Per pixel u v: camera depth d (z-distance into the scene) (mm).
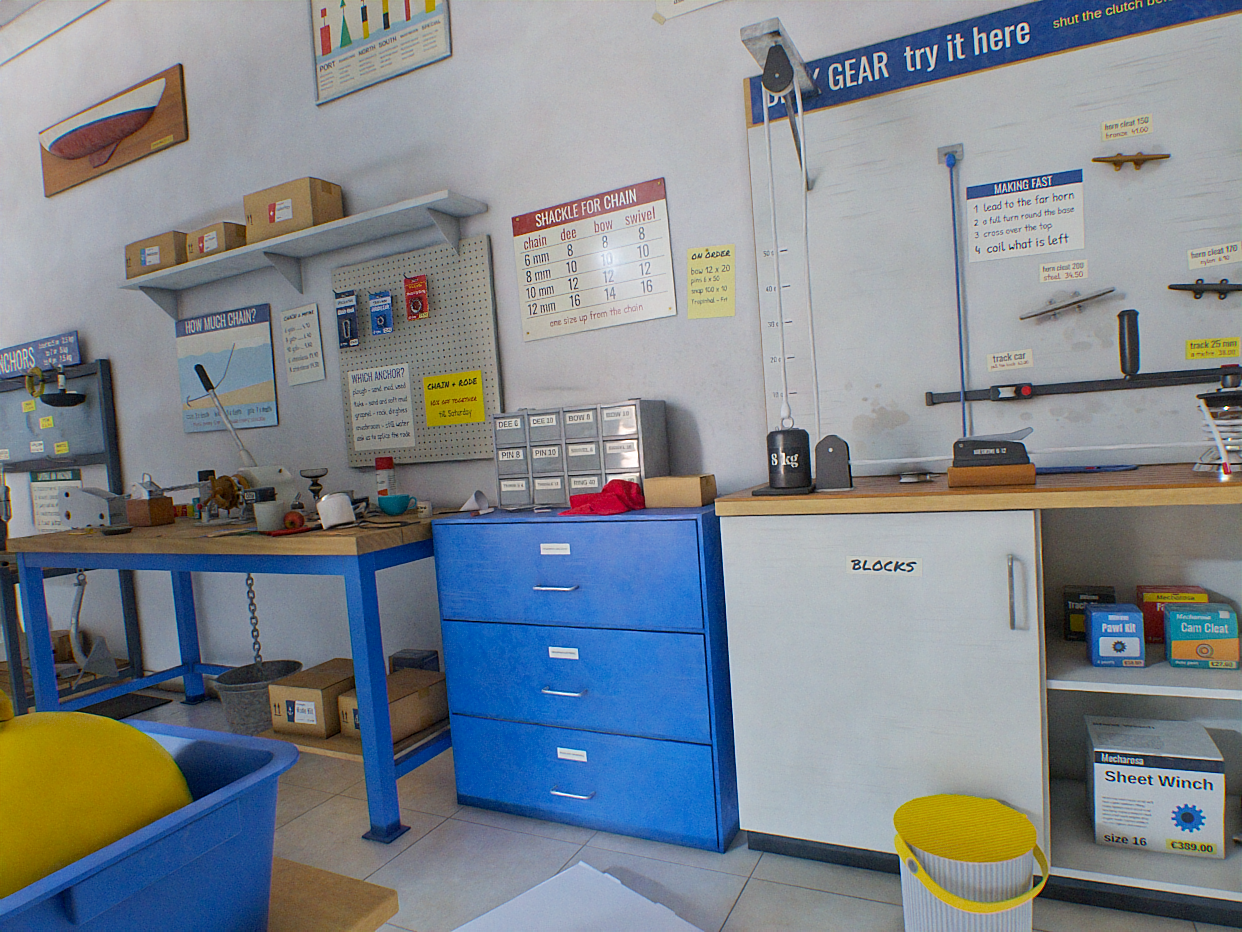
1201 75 1688
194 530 2607
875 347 2060
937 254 1971
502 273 2612
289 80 2981
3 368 4017
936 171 1954
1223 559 1754
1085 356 1843
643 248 2368
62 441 3871
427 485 2838
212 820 526
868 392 2078
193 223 3305
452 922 1706
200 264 2987
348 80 2838
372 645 2083
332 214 2823
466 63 2606
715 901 1715
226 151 3175
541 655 2098
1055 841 1665
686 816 1942
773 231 1787
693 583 1879
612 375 2460
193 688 3428
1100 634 1602
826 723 1744
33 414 3977
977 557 1572
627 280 2401
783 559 1756
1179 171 1724
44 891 423
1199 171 1707
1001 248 1903
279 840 2131
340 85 2858
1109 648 1598
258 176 3101
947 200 1949
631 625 1971
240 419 3254
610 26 2359
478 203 2568
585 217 2447
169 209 3371
